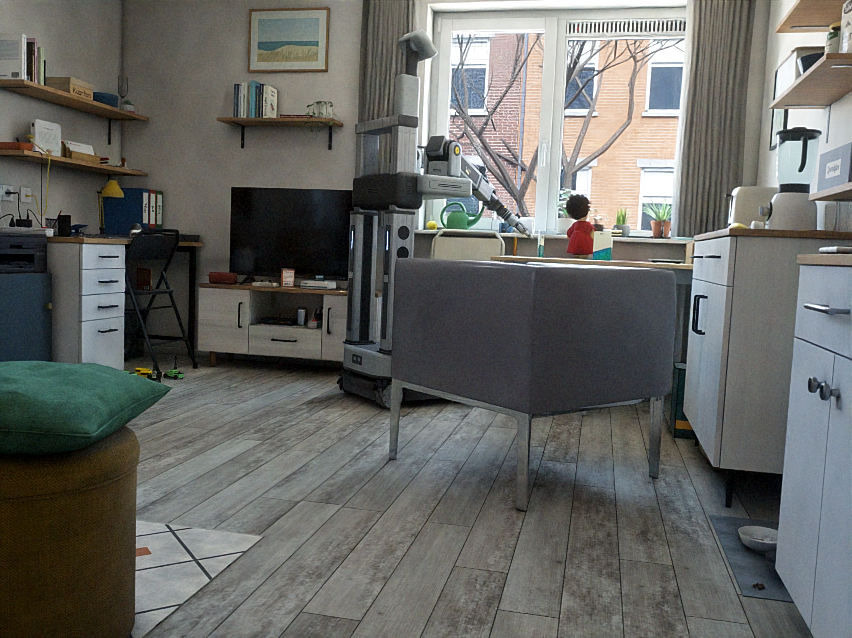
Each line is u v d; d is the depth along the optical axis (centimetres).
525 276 227.3
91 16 477.5
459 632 156.6
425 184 360.4
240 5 489.2
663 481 269.6
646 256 447.2
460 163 376.4
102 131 494.6
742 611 171.6
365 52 468.0
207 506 224.3
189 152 504.0
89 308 397.3
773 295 233.4
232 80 494.0
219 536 200.6
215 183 501.6
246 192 473.9
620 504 242.4
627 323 250.2
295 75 484.8
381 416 353.8
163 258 459.6
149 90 506.9
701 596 178.4
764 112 420.6
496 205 414.1
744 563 198.3
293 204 467.9
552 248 458.3
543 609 168.4
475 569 188.0
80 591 133.0
